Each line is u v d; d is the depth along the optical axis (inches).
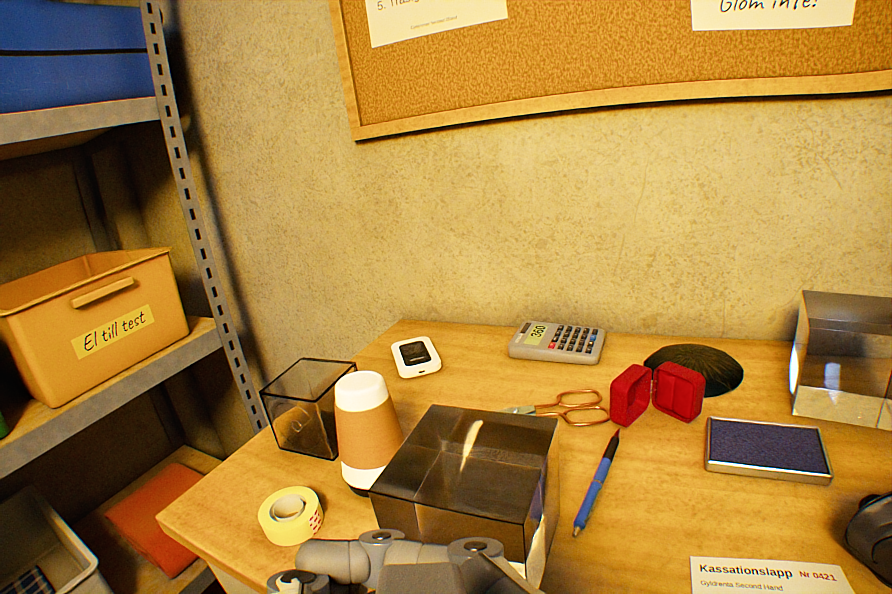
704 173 19.80
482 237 26.55
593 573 11.26
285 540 13.69
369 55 25.05
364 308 32.86
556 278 25.33
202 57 31.71
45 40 21.81
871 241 16.87
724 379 17.86
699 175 19.94
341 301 33.68
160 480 38.17
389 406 15.38
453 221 27.05
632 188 21.69
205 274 31.66
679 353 19.88
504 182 24.73
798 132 17.05
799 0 14.79
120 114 25.15
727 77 17.41
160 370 28.54
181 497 16.45
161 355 28.82
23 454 20.28
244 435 48.60
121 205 41.20
